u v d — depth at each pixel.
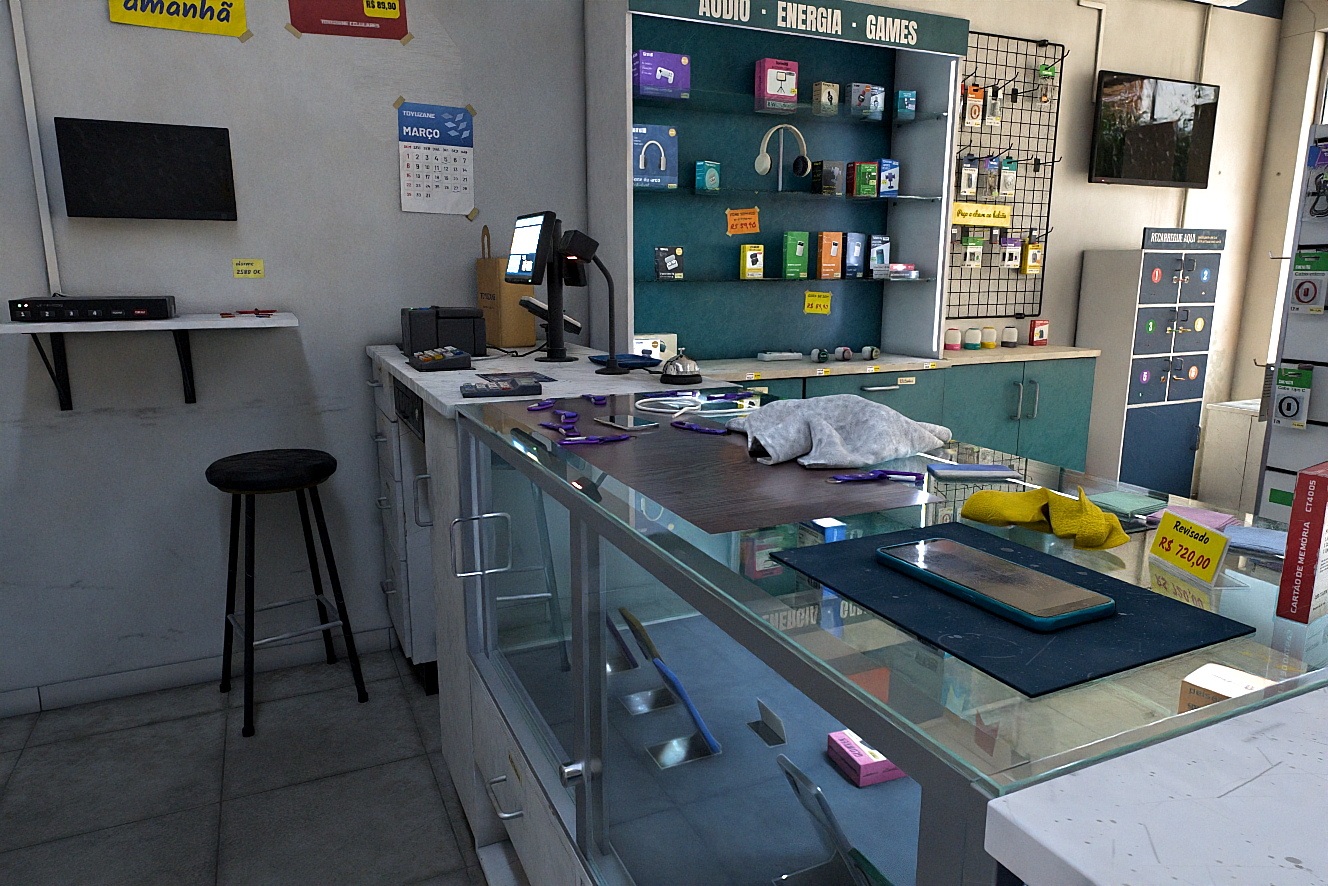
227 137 2.205
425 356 1.956
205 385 2.352
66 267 2.173
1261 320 4.117
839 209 3.099
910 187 3.069
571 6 2.582
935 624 0.553
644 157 2.626
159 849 1.772
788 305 3.081
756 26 2.472
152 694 2.410
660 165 2.649
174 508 2.375
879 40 2.654
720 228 2.912
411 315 2.125
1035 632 0.541
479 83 2.511
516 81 2.554
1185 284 3.559
